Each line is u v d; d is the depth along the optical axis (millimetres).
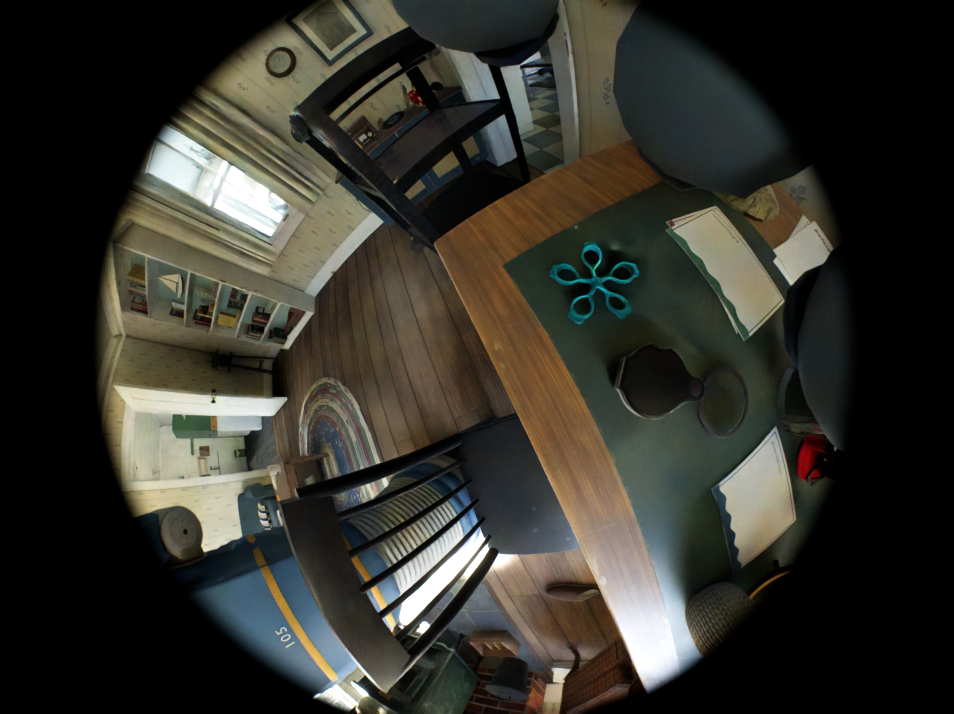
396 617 260
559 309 188
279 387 2149
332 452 1380
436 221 1086
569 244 195
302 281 1755
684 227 139
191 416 1839
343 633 83
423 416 1088
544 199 218
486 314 219
